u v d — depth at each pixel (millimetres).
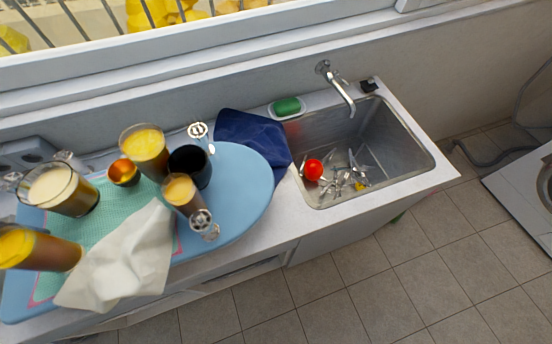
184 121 776
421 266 1379
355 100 844
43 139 651
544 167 1251
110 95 634
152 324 1253
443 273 1361
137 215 561
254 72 696
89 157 733
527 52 1160
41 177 526
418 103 1212
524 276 1356
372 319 1257
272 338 1220
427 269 1371
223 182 614
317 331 1233
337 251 1422
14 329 531
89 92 620
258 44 698
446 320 1255
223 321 1257
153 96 646
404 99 1133
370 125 959
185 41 650
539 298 1305
